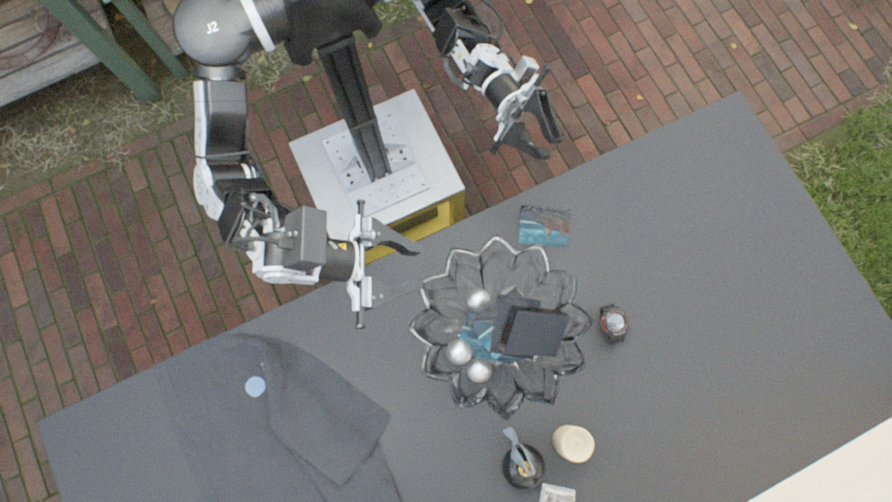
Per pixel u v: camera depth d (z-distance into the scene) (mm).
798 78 2125
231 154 877
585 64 2144
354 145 1451
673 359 1175
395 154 1530
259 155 2056
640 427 1143
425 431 1143
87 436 1141
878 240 1959
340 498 1102
